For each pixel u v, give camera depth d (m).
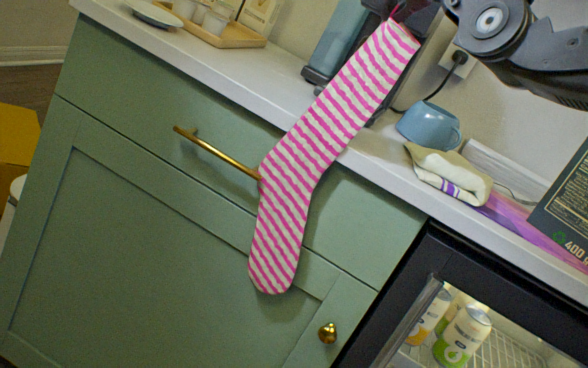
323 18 1.305
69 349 1.133
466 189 0.845
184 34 0.979
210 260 0.980
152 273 1.024
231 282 0.978
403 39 0.752
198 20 1.093
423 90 1.278
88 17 0.925
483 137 1.264
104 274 1.058
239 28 1.243
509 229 0.832
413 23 0.926
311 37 1.325
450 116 1.118
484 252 0.889
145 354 1.076
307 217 0.895
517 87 0.495
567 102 0.436
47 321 1.132
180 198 0.958
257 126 0.883
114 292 1.062
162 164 0.952
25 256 1.096
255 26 1.248
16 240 1.092
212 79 0.864
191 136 0.874
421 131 1.055
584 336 0.810
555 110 1.205
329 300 0.920
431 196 0.807
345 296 0.910
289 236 0.879
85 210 1.034
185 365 1.054
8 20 2.618
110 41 0.924
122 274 1.045
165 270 1.014
